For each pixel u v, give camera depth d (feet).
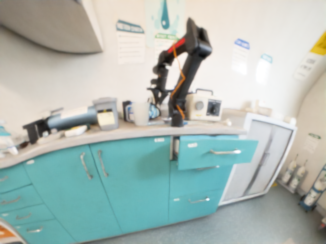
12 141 1.545
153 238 3.553
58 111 2.095
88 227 2.700
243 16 1.949
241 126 2.664
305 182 4.872
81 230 2.697
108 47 1.781
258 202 4.811
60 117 1.854
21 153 1.336
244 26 2.031
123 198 2.463
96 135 1.554
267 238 3.455
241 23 1.993
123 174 2.127
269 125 2.834
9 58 1.556
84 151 1.685
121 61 2.123
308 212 4.232
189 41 0.884
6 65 1.582
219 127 2.043
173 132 1.839
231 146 1.894
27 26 1.352
